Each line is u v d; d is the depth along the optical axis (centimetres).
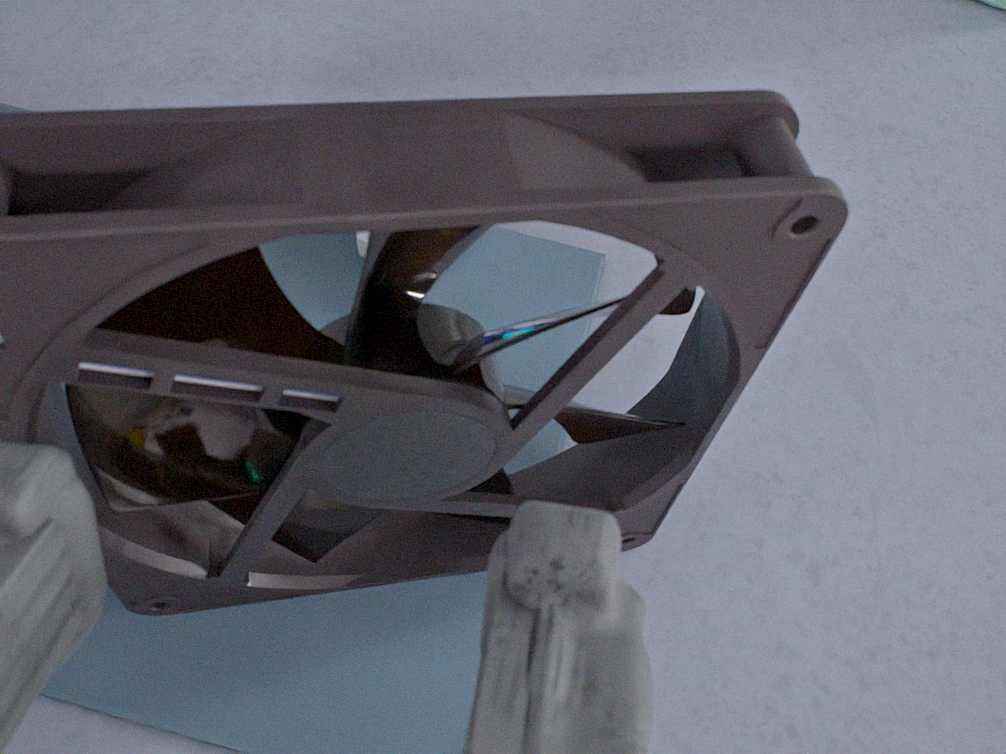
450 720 21.3
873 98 38.8
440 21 38.7
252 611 22.3
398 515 24.1
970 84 40.3
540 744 9.4
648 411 21.7
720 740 21.9
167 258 11.6
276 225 11.4
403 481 18.2
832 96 38.6
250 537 19.1
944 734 22.6
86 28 35.7
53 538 11.8
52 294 11.8
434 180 12.2
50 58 34.4
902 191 35.2
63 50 34.8
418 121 12.9
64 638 12.4
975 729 22.8
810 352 29.7
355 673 21.7
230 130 12.6
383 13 38.6
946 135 37.8
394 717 21.2
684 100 13.9
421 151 12.5
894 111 38.4
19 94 33.0
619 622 11.3
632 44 39.2
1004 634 24.4
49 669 12.0
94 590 12.9
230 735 20.5
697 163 15.0
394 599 22.9
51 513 11.9
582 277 30.3
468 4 39.7
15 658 11.2
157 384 13.8
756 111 14.2
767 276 14.6
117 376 13.8
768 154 13.9
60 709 20.7
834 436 27.8
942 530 26.2
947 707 23.0
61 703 20.8
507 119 13.1
